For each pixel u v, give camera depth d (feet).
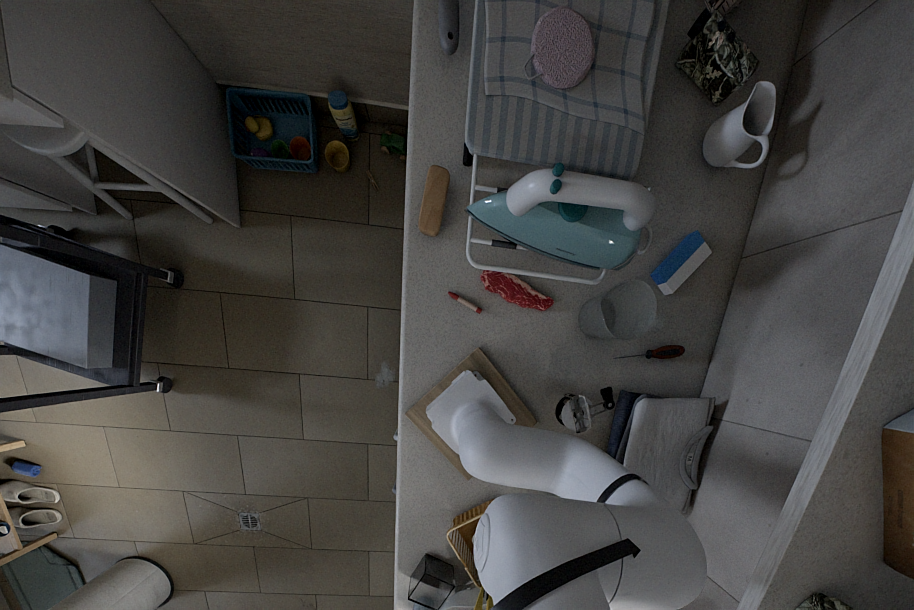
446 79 1.584
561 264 1.921
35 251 3.348
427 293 1.910
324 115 3.756
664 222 1.891
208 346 4.476
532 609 0.532
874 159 1.325
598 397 2.215
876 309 0.760
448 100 1.614
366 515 5.560
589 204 1.294
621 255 1.546
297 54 2.963
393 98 3.459
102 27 2.124
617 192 1.244
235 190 3.874
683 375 2.216
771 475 1.745
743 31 1.605
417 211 1.768
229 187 3.758
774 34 1.618
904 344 0.762
